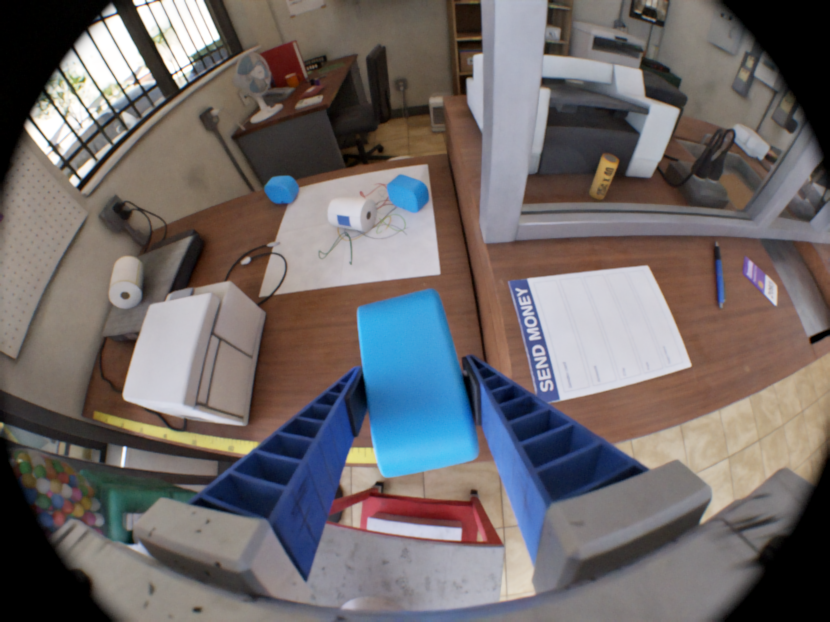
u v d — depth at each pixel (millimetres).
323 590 343
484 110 222
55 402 381
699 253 299
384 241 571
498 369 331
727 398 205
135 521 260
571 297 293
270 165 1490
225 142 1223
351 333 480
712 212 296
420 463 101
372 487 960
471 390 105
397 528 698
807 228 253
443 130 2200
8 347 246
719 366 224
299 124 1288
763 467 685
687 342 247
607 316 276
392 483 1038
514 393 90
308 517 52
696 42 1031
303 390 440
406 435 99
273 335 498
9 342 251
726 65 885
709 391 215
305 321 504
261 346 491
